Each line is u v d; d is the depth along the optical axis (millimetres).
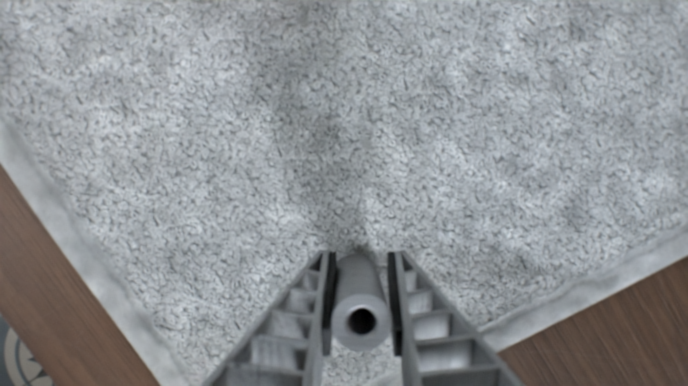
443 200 145
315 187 143
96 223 143
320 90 139
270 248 145
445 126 142
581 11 139
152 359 149
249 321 148
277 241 145
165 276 145
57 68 136
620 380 159
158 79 138
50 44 136
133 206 142
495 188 145
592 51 141
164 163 141
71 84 137
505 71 141
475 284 148
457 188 145
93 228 143
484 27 139
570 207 147
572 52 141
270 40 137
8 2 134
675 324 157
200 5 135
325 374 151
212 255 145
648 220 148
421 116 142
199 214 143
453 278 148
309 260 133
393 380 152
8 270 148
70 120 139
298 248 145
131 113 139
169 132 140
